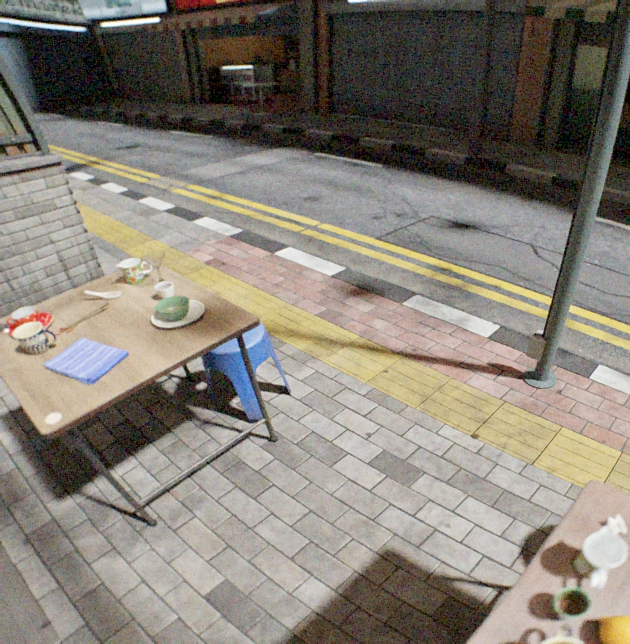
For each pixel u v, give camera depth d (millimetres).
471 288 3120
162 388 2115
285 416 2047
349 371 2340
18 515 1429
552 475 1877
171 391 2104
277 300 2846
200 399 2080
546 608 754
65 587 1243
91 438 1793
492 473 1871
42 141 2078
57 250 2386
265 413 1781
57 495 1526
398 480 1809
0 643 1102
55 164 2154
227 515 1584
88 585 1259
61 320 1371
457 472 1868
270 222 3894
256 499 1665
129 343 1301
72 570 1292
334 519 1631
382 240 3672
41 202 2187
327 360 2400
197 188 4690
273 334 2556
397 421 2081
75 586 1250
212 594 1310
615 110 1431
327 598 1361
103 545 1388
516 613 745
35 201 2156
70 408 1051
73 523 1439
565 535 894
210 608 1267
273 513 1623
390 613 1337
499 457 1944
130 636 1151
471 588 1436
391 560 1508
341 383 2263
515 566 1518
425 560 1518
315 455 1880
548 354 2226
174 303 1446
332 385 2244
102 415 1915
